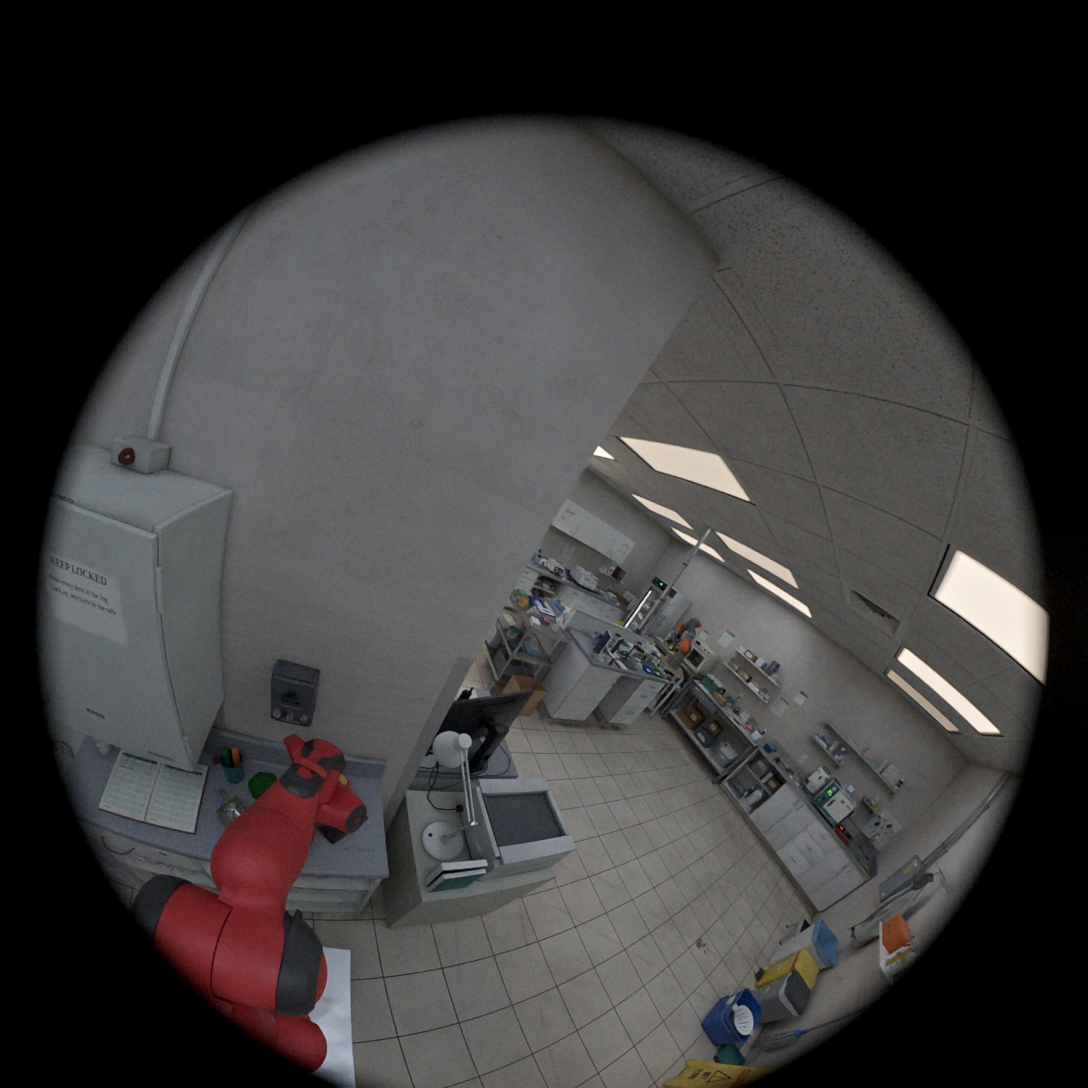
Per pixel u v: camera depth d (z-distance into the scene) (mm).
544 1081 520
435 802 1149
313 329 303
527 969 1098
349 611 606
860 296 235
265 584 497
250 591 488
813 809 2639
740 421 1059
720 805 3448
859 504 883
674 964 1334
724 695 4739
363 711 763
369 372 385
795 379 616
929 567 727
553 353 468
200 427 295
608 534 5451
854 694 3041
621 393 553
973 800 976
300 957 144
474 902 978
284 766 730
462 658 788
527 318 415
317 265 236
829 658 3469
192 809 432
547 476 609
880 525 858
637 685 3511
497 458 554
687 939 1553
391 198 201
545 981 1059
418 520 565
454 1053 566
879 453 579
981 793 915
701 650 4835
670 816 2843
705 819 3048
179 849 340
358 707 749
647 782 3200
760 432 1027
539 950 1227
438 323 377
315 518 481
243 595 485
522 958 1150
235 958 101
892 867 1514
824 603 2474
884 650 1964
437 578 647
